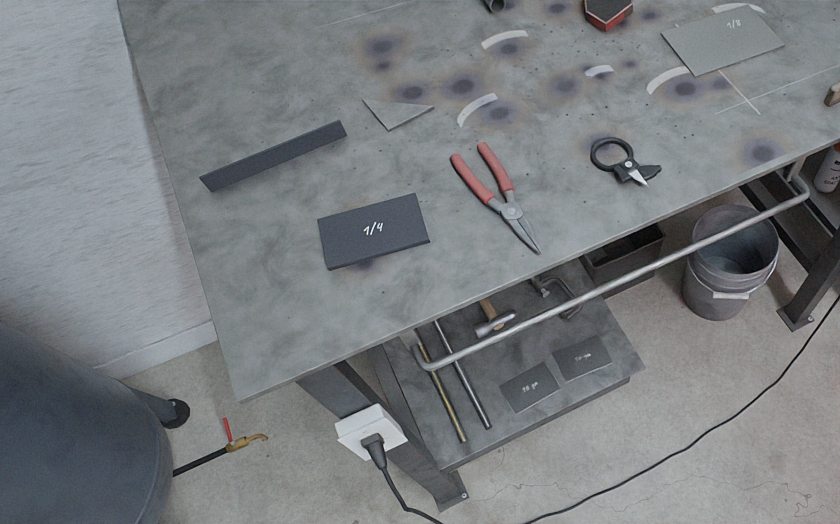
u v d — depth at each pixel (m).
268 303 0.652
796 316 1.626
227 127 0.762
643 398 1.568
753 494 1.463
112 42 0.951
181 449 1.498
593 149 0.742
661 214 0.709
